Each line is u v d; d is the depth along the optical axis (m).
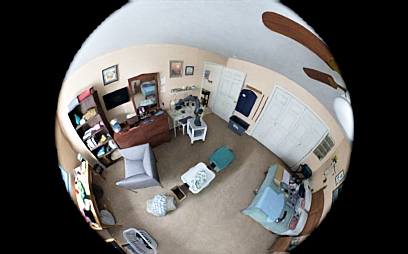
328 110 0.646
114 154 1.492
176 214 1.149
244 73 2.275
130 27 0.205
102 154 1.153
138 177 0.970
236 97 2.866
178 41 1.065
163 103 2.062
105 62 0.571
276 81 1.781
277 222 0.623
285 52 0.399
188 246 0.628
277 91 1.916
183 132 2.665
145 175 1.037
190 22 0.384
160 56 1.308
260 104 2.469
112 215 0.544
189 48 1.557
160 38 0.776
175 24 0.402
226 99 3.191
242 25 0.311
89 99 0.639
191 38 0.893
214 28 0.484
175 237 0.753
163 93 1.941
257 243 0.549
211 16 0.272
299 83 1.121
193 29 0.549
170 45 1.249
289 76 1.198
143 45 0.909
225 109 3.419
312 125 1.307
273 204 0.932
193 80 2.293
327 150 0.826
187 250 0.540
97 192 0.625
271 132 2.527
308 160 1.509
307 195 0.763
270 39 0.340
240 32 0.445
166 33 0.613
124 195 1.074
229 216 1.213
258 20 0.173
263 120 2.631
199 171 1.499
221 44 1.044
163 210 1.040
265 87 2.119
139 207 1.028
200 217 1.175
